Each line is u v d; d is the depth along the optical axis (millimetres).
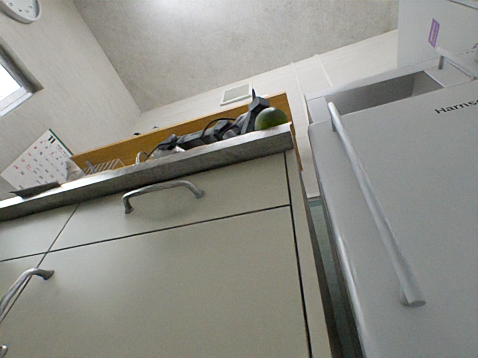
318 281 325
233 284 359
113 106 2195
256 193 471
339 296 799
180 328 340
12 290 435
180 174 589
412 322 237
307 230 381
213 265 392
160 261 432
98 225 562
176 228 475
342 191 369
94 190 636
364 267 285
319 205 1067
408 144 390
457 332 222
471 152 344
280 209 426
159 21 2056
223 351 303
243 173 524
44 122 1566
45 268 518
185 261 415
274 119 537
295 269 345
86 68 1990
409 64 1189
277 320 308
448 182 324
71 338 384
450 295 242
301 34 2067
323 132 479
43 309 442
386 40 1936
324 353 270
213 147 553
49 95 1637
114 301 405
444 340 221
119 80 2348
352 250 303
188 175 590
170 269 413
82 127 1833
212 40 2126
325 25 2019
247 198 470
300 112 1620
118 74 2343
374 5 1922
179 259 422
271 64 2225
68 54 1851
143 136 1518
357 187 365
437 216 299
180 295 374
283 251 370
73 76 1853
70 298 440
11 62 1514
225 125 836
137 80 2370
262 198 457
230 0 1945
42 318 429
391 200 333
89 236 545
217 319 332
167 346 329
